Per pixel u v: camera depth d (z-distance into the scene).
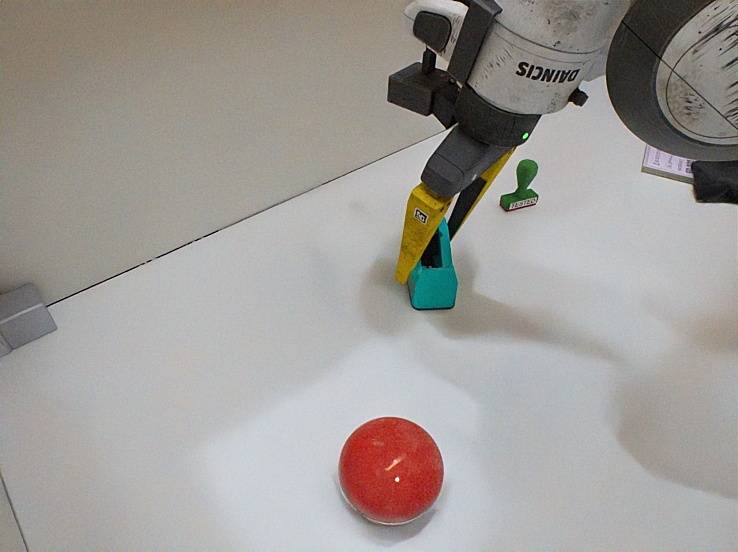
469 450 0.415
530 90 0.342
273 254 0.576
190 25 0.457
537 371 0.471
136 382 0.453
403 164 0.714
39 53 0.396
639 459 0.413
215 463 0.402
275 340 0.490
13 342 0.469
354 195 0.659
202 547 0.359
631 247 0.599
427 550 0.361
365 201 0.650
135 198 0.513
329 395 0.448
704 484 0.399
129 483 0.389
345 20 0.560
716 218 0.642
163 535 0.364
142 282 0.540
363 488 0.348
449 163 0.391
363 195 0.659
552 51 0.321
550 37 0.315
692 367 0.478
